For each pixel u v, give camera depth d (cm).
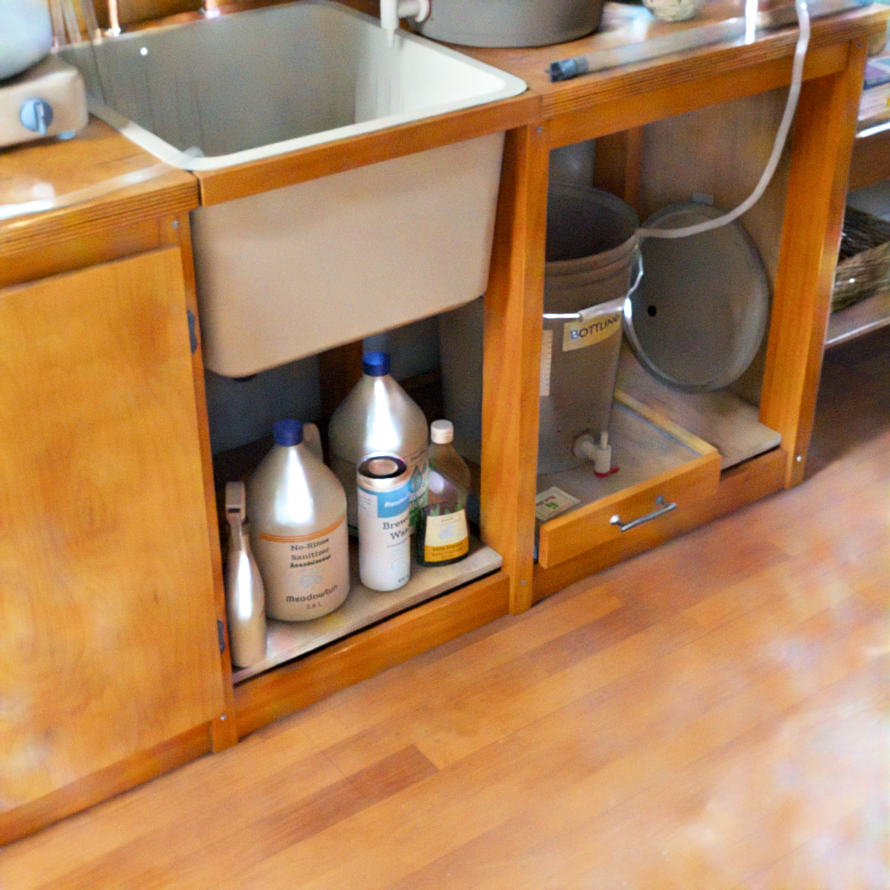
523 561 236.3
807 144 243.0
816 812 204.8
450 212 197.9
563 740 216.7
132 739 201.1
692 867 196.5
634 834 201.4
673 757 213.8
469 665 230.7
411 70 212.6
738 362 267.9
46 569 181.1
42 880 194.6
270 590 220.9
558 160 283.0
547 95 194.1
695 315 275.0
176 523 189.8
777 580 249.0
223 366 189.5
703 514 261.3
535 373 219.6
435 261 200.5
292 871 195.9
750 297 264.3
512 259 210.6
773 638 236.3
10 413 169.1
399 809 205.2
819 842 200.2
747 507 267.2
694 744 216.0
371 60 220.1
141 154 175.3
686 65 206.6
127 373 176.0
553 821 203.4
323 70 230.5
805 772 211.3
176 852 198.7
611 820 203.5
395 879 194.8
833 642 235.4
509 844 199.9
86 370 172.5
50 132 176.1
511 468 227.5
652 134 277.7
